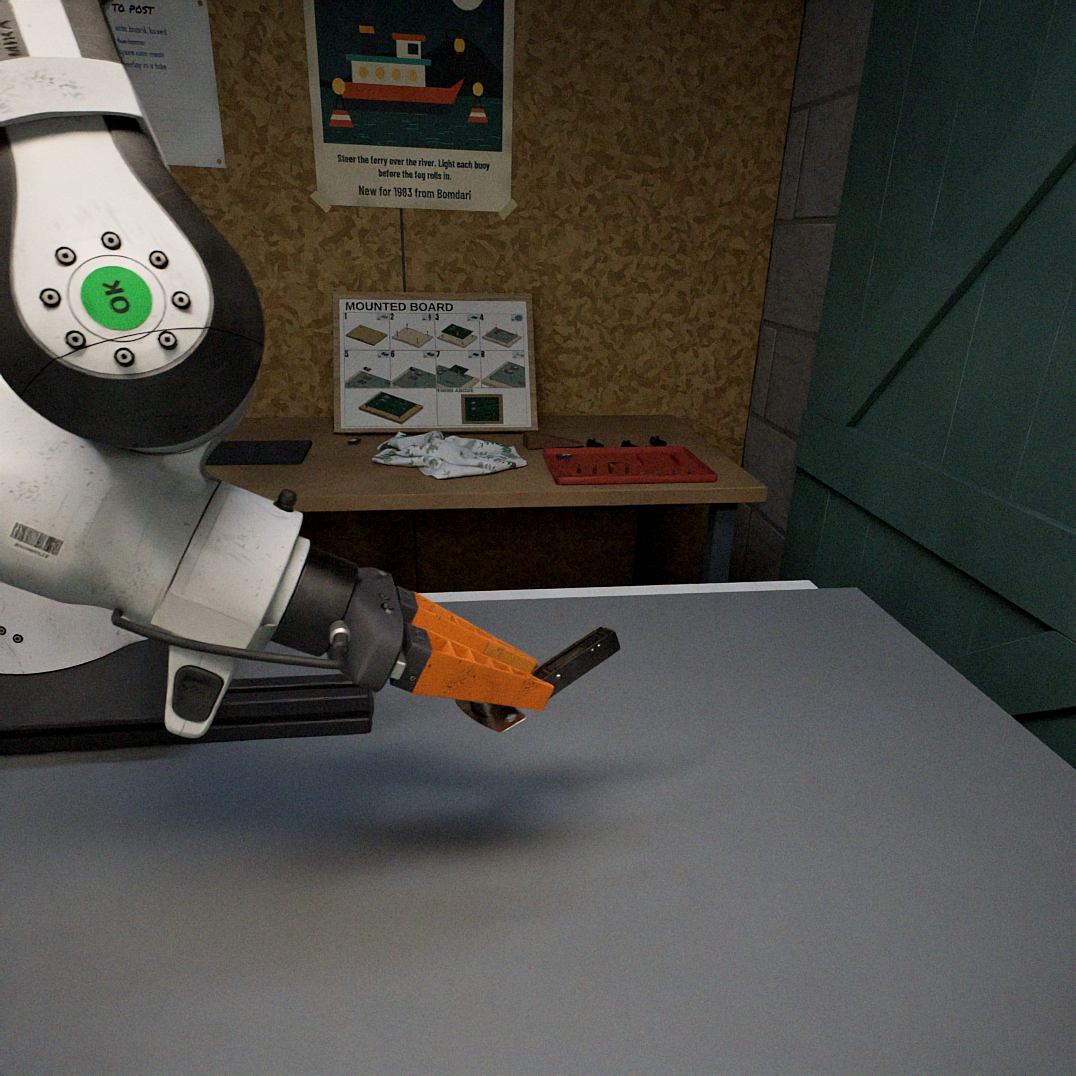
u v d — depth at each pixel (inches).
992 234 39.33
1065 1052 16.70
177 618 14.50
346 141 62.65
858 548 53.81
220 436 15.79
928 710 28.58
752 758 25.71
